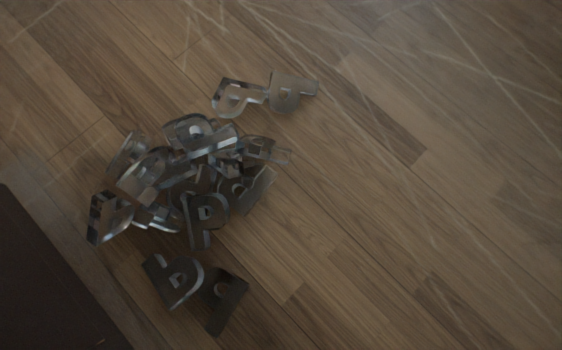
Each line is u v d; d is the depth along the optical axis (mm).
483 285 605
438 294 601
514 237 629
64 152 674
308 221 637
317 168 666
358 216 640
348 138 684
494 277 609
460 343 578
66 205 644
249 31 756
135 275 608
